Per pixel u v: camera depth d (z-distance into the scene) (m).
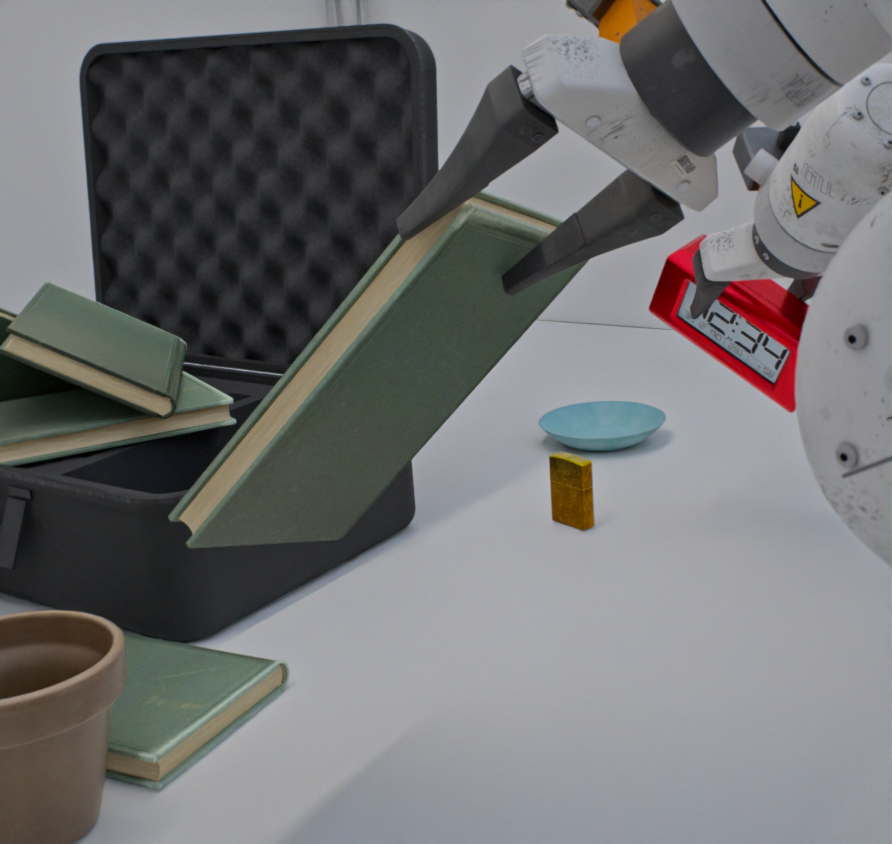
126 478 1.028
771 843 0.666
